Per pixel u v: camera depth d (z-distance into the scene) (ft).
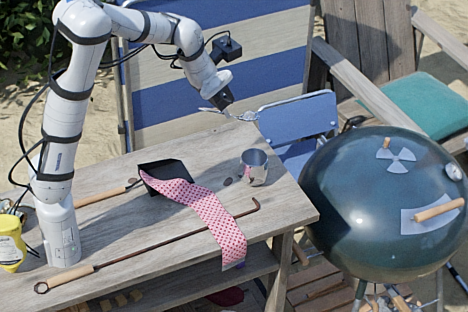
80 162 12.514
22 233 7.085
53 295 6.640
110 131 12.967
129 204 7.295
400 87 11.473
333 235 7.930
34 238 7.046
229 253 6.998
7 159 12.586
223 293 8.900
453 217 7.787
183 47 6.035
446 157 8.212
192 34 5.978
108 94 13.576
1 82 13.170
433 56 14.243
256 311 8.747
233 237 7.005
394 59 12.140
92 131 12.977
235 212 7.216
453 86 13.684
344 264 8.066
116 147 12.722
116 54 10.620
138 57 9.613
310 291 10.069
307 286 10.121
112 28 5.593
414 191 7.788
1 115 13.280
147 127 10.481
